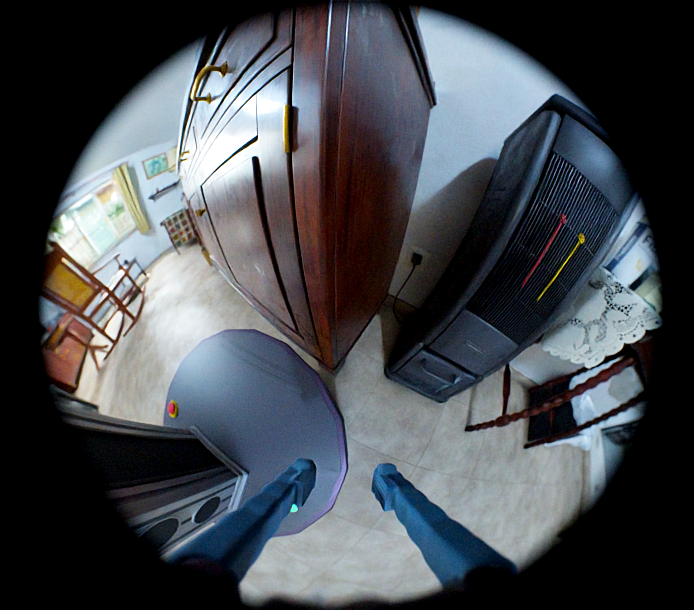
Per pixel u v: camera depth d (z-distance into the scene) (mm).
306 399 248
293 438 196
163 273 932
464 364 293
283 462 160
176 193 1014
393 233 331
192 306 657
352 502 218
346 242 178
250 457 150
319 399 251
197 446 104
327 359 413
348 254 198
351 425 415
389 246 353
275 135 65
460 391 357
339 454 185
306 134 61
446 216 345
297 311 296
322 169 85
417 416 431
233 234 256
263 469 141
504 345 198
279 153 81
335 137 67
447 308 253
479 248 182
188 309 639
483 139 108
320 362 466
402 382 481
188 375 217
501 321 188
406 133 125
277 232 166
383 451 353
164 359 396
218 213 238
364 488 258
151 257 1128
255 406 222
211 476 68
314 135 61
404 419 427
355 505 210
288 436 197
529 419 286
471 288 197
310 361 554
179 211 843
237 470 118
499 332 197
